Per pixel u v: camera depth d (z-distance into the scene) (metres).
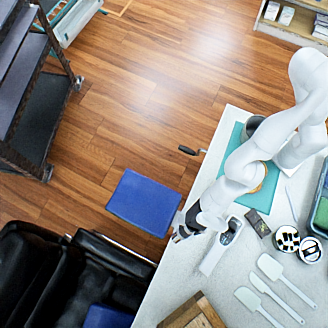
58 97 1.982
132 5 2.730
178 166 1.949
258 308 0.964
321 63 0.691
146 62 2.394
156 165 1.947
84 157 1.952
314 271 1.041
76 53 2.413
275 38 2.584
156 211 1.115
